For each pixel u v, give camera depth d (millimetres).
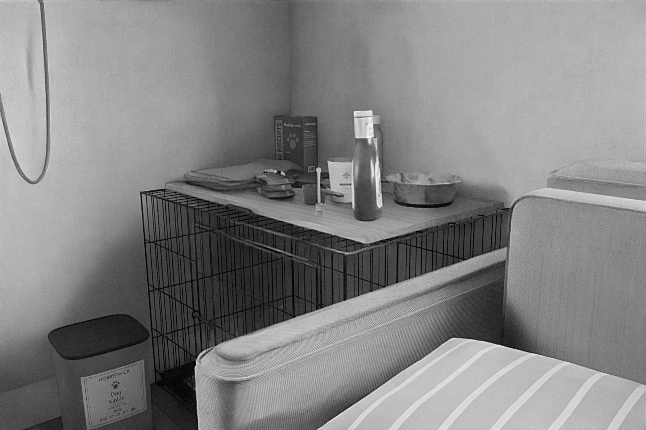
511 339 1108
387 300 996
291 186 1727
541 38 1397
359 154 1274
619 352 940
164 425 1701
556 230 1000
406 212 1385
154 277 1899
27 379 1687
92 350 1508
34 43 1561
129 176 1791
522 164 1485
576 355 997
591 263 956
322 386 858
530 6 1405
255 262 2157
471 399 721
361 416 729
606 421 675
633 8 1236
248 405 775
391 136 1803
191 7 1836
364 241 1185
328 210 1417
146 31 1754
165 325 1953
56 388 1731
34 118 1590
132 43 1733
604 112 1313
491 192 1565
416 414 707
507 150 1510
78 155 1682
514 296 1089
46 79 1543
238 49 1969
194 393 1849
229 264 2083
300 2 2024
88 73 1664
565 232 988
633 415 689
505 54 1474
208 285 2039
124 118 1752
